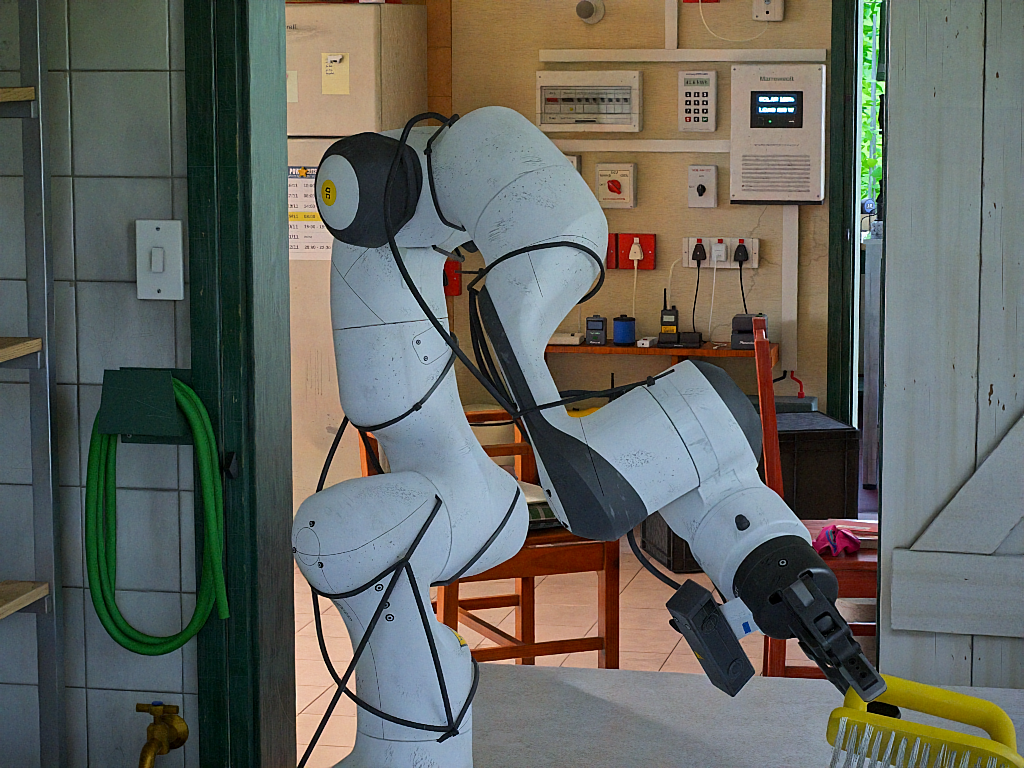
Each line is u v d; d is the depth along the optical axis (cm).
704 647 207.1
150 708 374.2
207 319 370.2
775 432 573.9
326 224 232.6
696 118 848.5
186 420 366.7
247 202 370.2
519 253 218.2
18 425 380.3
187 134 367.2
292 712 396.1
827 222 849.3
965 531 344.6
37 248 360.8
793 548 208.0
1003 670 347.4
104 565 375.2
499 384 215.1
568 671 325.1
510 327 216.5
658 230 862.0
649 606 736.2
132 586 379.7
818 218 849.8
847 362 853.5
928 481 347.0
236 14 364.6
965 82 338.6
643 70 856.0
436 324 214.1
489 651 601.1
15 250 376.7
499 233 220.1
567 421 210.7
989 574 344.2
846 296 850.6
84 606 381.9
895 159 342.6
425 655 240.2
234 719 378.7
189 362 373.1
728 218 856.3
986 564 344.2
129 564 379.3
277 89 380.7
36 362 360.9
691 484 210.2
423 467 243.5
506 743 292.2
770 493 213.1
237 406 372.1
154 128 369.5
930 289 343.5
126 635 375.9
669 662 670.6
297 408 828.2
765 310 857.7
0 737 387.7
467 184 223.5
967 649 348.4
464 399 884.6
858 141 851.8
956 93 339.1
